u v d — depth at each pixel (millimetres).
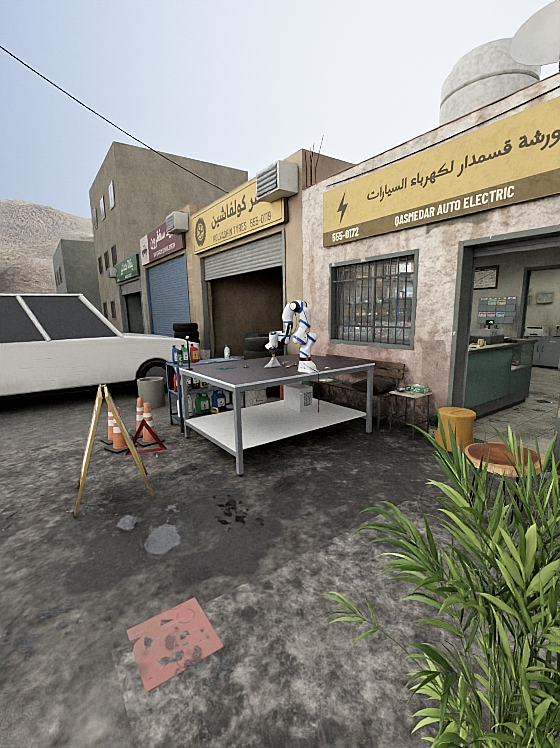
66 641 1609
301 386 4408
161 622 1700
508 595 816
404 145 4017
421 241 4001
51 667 1489
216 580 1961
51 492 2980
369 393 4095
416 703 1322
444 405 4021
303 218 5569
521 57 3362
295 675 1441
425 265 3993
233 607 1779
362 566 2043
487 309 6922
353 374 5126
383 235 4401
